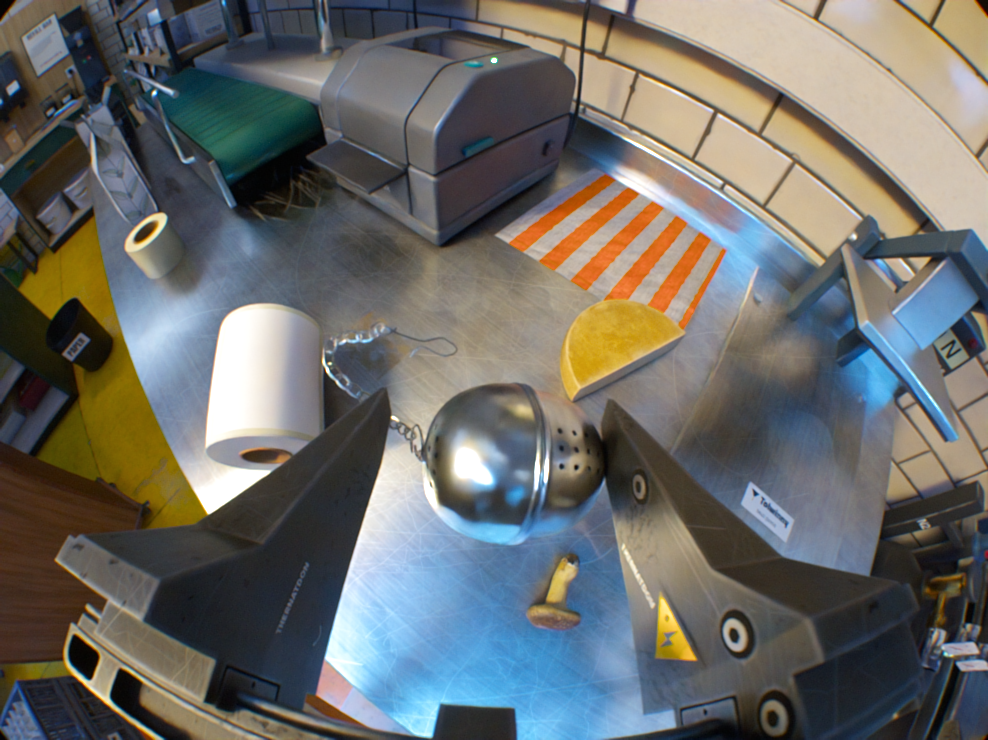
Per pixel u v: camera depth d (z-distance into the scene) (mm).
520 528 83
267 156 387
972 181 131
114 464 998
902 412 384
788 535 263
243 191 427
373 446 90
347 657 211
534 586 250
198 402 286
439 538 261
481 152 332
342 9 552
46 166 1175
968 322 182
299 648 58
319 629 66
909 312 185
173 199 421
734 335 360
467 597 242
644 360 329
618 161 486
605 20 346
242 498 58
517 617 238
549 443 83
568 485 84
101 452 1005
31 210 1195
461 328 345
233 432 192
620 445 86
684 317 377
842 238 338
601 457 93
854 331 346
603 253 408
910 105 147
